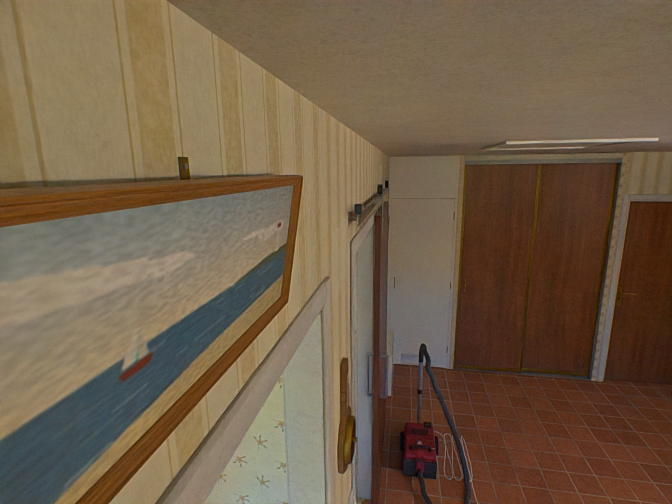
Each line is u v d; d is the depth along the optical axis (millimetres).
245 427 443
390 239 4270
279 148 570
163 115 298
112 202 198
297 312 691
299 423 964
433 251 4209
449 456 3112
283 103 583
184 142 327
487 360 4377
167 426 296
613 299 3960
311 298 772
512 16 337
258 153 490
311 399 942
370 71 522
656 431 3375
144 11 274
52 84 205
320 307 827
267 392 512
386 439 3317
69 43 214
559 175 3866
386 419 3581
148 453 272
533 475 2910
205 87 358
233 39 388
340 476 1250
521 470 2959
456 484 2837
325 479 993
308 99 722
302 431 967
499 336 4292
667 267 3839
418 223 4174
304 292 736
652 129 1395
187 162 330
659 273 3864
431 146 2307
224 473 1452
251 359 485
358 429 2611
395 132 1396
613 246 3862
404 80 577
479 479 2879
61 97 210
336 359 1115
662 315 3943
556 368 4291
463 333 4362
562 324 4176
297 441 976
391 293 4401
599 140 1857
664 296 3901
